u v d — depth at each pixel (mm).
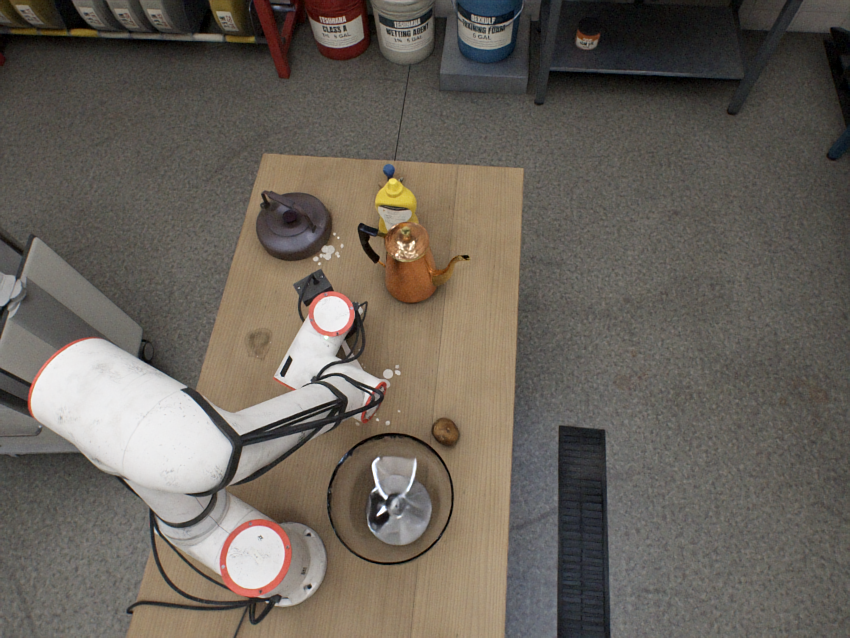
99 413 626
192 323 2265
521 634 1771
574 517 1921
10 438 1786
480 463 1206
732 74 2488
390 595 1106
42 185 2586
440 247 1435
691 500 1921
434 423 1213
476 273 1400
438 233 1452
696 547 1859
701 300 2232
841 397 2051
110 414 624
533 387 2106
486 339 1325
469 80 2676
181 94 2796
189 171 2590
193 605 1110
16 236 2472
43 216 2512
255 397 1285
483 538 1144
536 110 2673
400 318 1355
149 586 1127
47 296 1463
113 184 2574
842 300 2212
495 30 2511
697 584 1813
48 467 2041
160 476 620
